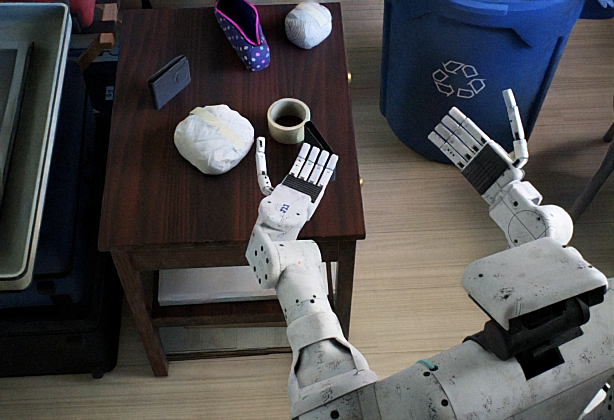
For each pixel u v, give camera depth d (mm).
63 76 1949
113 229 1711
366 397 959
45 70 1974
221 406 2184
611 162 2254
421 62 2339
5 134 1832
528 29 2131
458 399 937
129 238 1698
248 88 1937
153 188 1771
